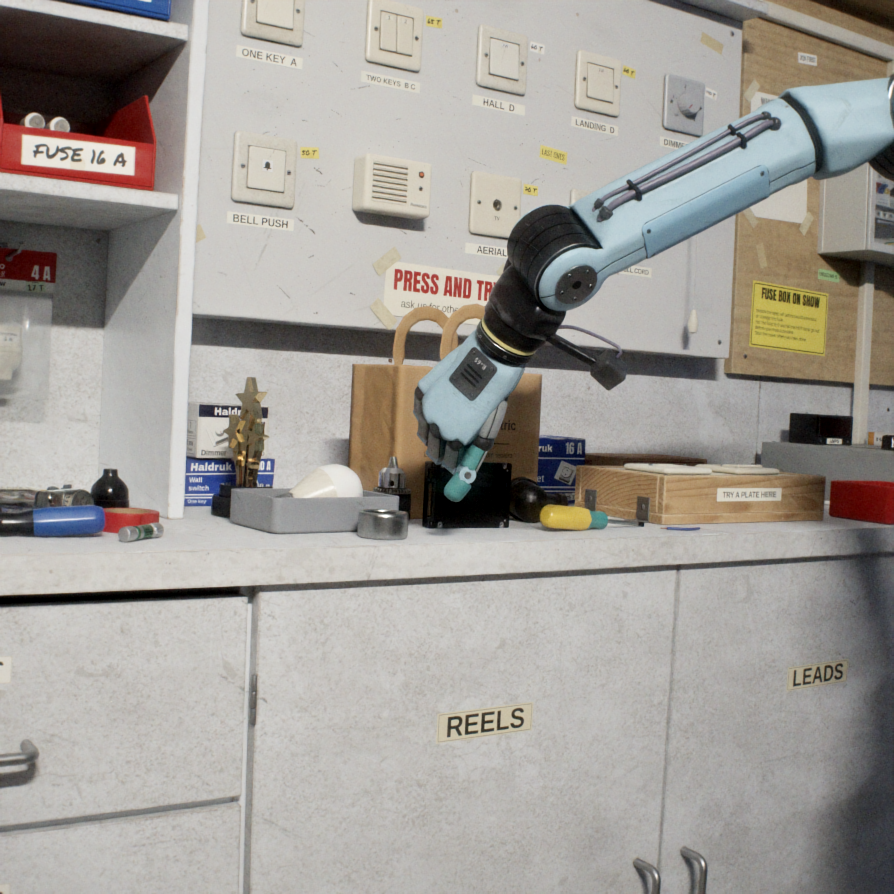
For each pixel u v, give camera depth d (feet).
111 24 3.895
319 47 4.942
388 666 3.787
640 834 4.434
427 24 5.225
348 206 5.057
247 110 4.781
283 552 3.520
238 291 4.802
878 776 5.233
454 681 3.930
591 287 3.512
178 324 4.057
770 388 6.884
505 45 5.427
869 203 6.650
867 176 6.665
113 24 3.898
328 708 3.674
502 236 5.478
